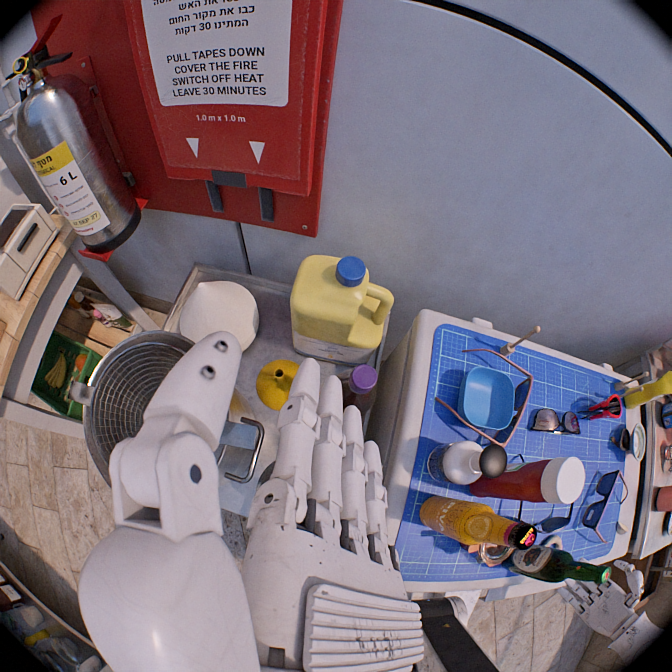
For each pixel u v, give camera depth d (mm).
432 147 388
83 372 877
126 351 385
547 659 661
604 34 112
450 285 683
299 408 119
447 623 471
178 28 211
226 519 1034
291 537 70
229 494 566
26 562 628
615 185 297
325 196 537
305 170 441
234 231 688
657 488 375
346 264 474
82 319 1093
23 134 200
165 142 410
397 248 621
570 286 545
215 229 694
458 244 559
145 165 492
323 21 219
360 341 584
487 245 536
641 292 452
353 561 80
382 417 614
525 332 765
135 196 582
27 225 442
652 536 318
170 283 1037
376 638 56
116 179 430
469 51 231
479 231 511
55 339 974
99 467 315
